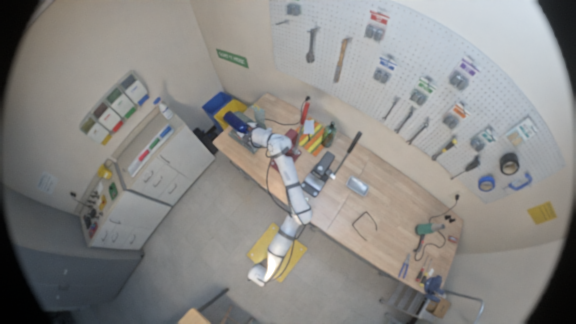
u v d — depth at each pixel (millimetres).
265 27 898
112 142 1114
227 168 2118
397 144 946
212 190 1981
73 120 660
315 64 898
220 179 2049
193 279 1457
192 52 1412
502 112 317
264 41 1008
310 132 1237
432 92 519
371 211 967
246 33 1034
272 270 675
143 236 1482
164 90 1396
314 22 678
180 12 1020
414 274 737
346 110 1052
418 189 1008
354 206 990
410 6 371
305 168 1124
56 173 589
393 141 955
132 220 1258
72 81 531
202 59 1568
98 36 555
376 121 943
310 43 744
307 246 1659
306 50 854
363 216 956
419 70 528
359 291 1375
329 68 859
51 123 461
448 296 887
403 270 764
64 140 622
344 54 748
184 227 1753
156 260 1520
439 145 691
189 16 1118
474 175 593
